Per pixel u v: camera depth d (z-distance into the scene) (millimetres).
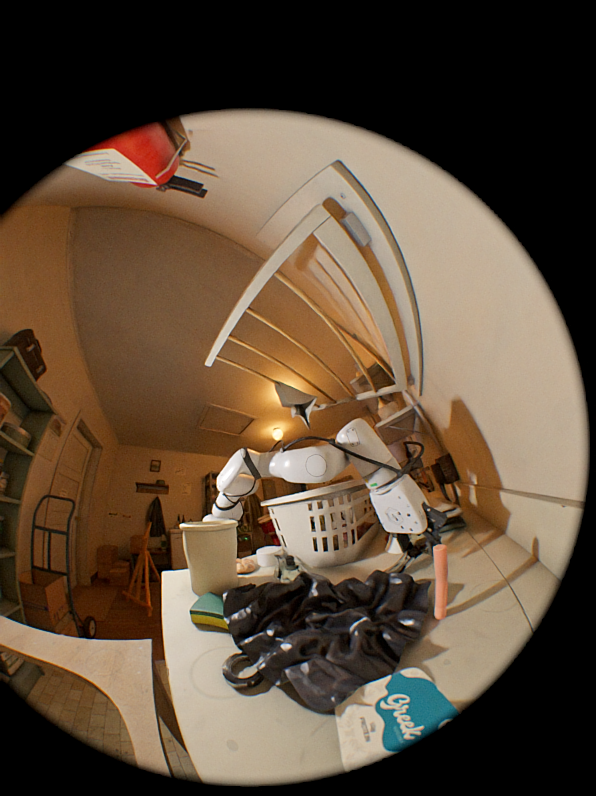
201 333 941
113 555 1301
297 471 277
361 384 722
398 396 650
